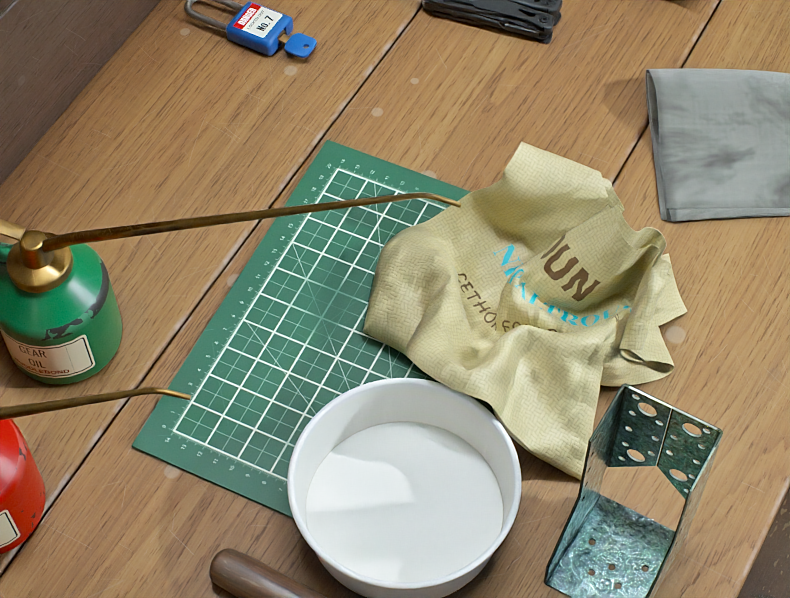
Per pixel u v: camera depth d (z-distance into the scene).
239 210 1.193
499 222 1.159
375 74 1.267
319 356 1.116
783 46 1.279
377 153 1.221
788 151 1.202
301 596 0.993
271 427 1.085
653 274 1.044
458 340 1.066
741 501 1.049
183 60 1.280
